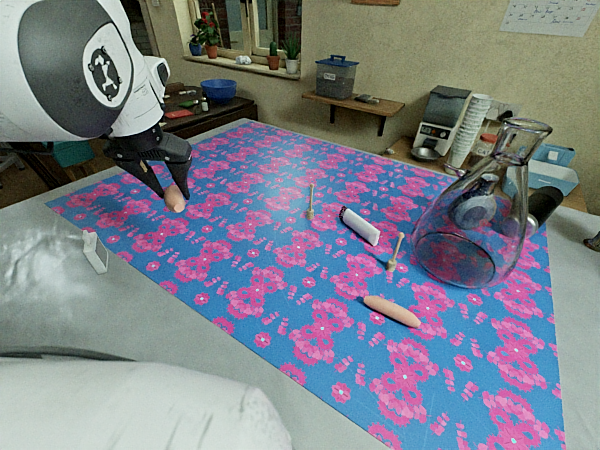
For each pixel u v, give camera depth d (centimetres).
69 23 17.7
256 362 46.9
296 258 65.8
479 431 40.3
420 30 135.3
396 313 52.4
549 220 82.2
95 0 20.7
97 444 7.5
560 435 40.3
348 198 86.8
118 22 24.2
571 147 127.6
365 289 59.5
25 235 68.7
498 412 42.3
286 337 50.3
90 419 8.0
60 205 78.3
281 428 10.7
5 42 15.7
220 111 188.8
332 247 69.2
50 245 66.4
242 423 9.0
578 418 42.3
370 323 53.2
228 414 9.2
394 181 96.2
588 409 43.3
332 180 95.1
